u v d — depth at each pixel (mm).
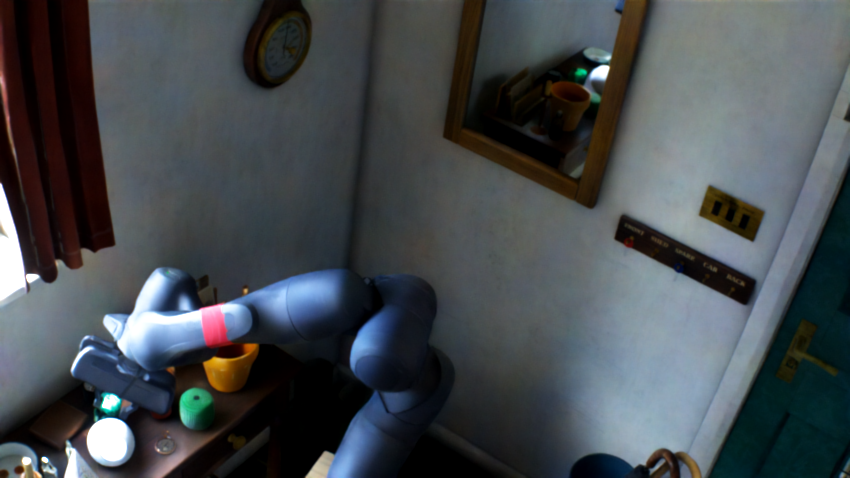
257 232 2574
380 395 1641
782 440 2434
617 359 2625
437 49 2511
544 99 2372
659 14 2110
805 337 2248
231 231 2471
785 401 2365
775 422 2410
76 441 2016
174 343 1595
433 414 1634
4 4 1457
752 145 2119
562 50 2280
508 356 2860
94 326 2166
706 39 2071
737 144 2140
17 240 1734
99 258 2083
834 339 2207
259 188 2492
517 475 3057
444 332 2972
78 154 1776
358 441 1693
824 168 2015
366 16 2546
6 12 1470
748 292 2275
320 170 2702
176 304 1715
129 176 2052
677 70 2147
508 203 2605
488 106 2480
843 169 2000
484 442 3095
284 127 2464
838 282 2138
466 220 2718
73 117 1719
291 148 2533
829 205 2065
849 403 2254
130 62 1901
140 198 2115
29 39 1559
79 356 1752
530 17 2289
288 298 1563
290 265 2792
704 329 2415
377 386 1521
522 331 2783
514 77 2394
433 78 2562
